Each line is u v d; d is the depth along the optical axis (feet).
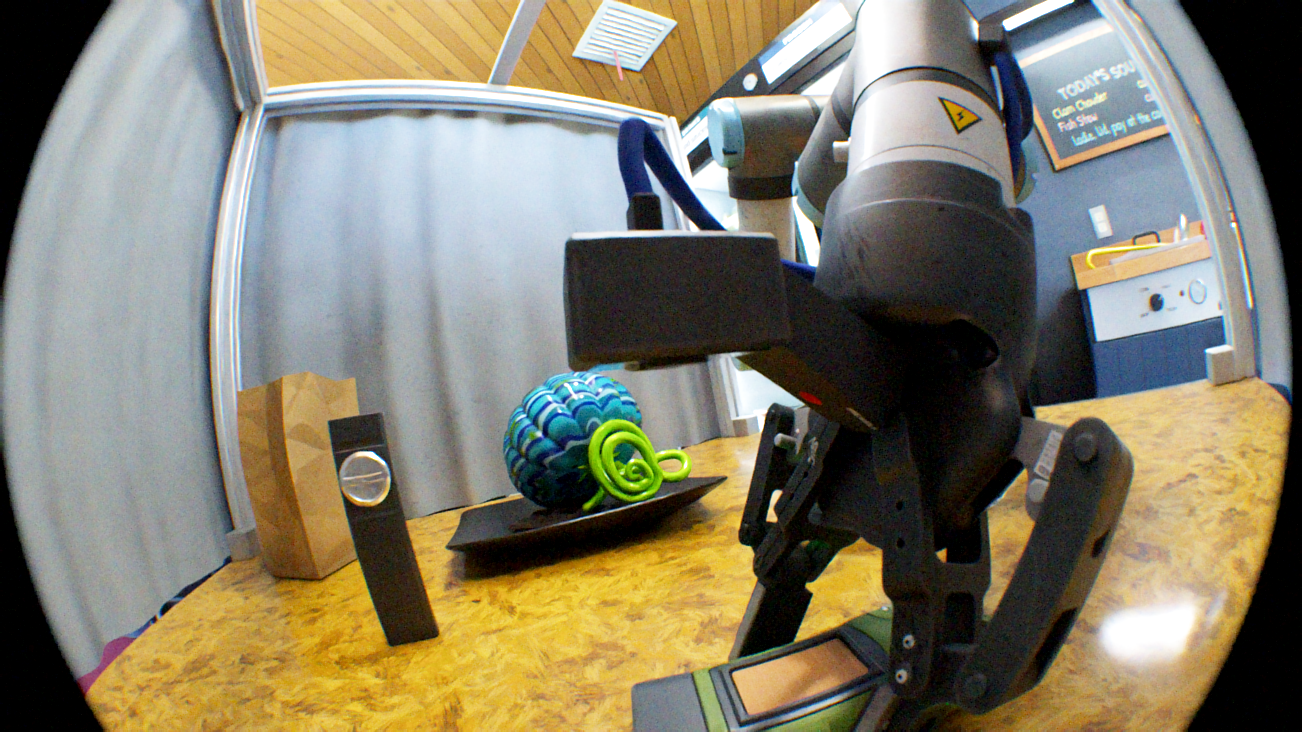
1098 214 2.624
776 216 1.315
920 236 0.271
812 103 1.121
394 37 4.205
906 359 0.311
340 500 1.139
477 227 2.146
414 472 1.783
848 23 2.941
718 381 2.793
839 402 0.311
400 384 1.812
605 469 1.259
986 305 0.240
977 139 0.276
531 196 2.353
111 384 0.498
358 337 1.753
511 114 2.366
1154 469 0.411
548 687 0.486
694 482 1.381
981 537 0.257
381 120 1.859
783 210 1.310
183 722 0.182
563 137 2.549
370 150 1.832
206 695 0.281
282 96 1.378
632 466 1.285
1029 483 0.194
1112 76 1.748
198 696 0.266
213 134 1.038
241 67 1.005
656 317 0.233
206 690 0.293
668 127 2.817
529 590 0.853
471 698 0.456
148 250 0.695
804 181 0.734
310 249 1.641
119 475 0.482
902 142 0.313
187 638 0.423
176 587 0.636
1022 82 0.321
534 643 0.617
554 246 2.371
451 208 2.090
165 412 0.815
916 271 0.268
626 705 0.432
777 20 5.196
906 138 0.310
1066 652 0.234
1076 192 2.824
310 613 0.701
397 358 1.820
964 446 0.243
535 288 2.313
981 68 0.292
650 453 1.335
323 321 1.672
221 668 0.377
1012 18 2.346
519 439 1.277
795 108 1.117
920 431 0.281
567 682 0.496
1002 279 0.241
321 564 0.952
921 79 0.307
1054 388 3.520
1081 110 2.355
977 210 0.251
